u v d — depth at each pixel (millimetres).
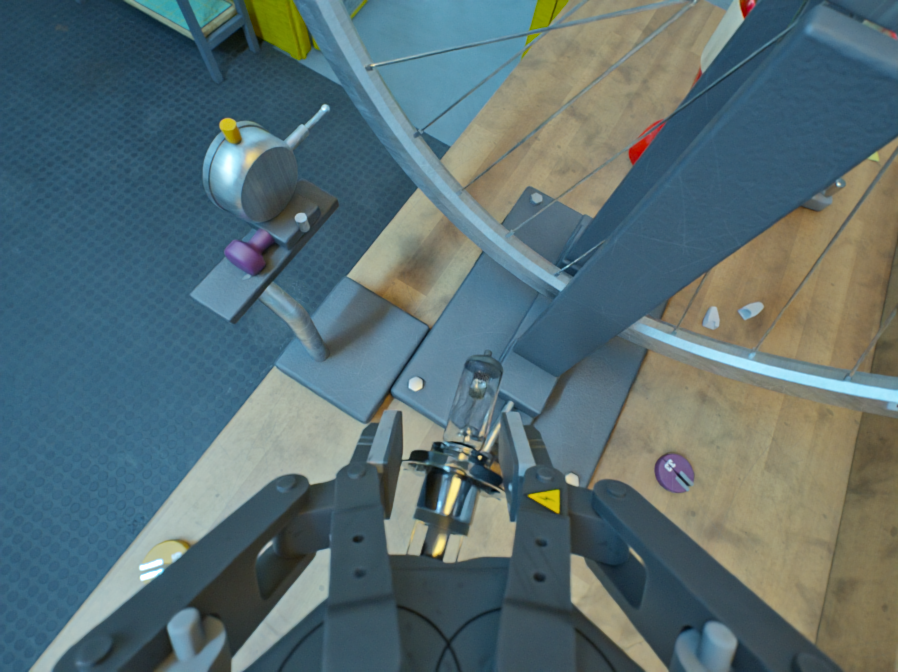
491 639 73
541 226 495
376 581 78
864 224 580
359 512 96
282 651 71
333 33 273
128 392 1253
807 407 476
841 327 518
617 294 243
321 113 291
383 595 75
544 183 545
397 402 429
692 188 165
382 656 63
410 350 426
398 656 63
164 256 1411
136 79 1650
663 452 440
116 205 1456
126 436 1212
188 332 1333
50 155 1496
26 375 1239
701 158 154
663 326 359
